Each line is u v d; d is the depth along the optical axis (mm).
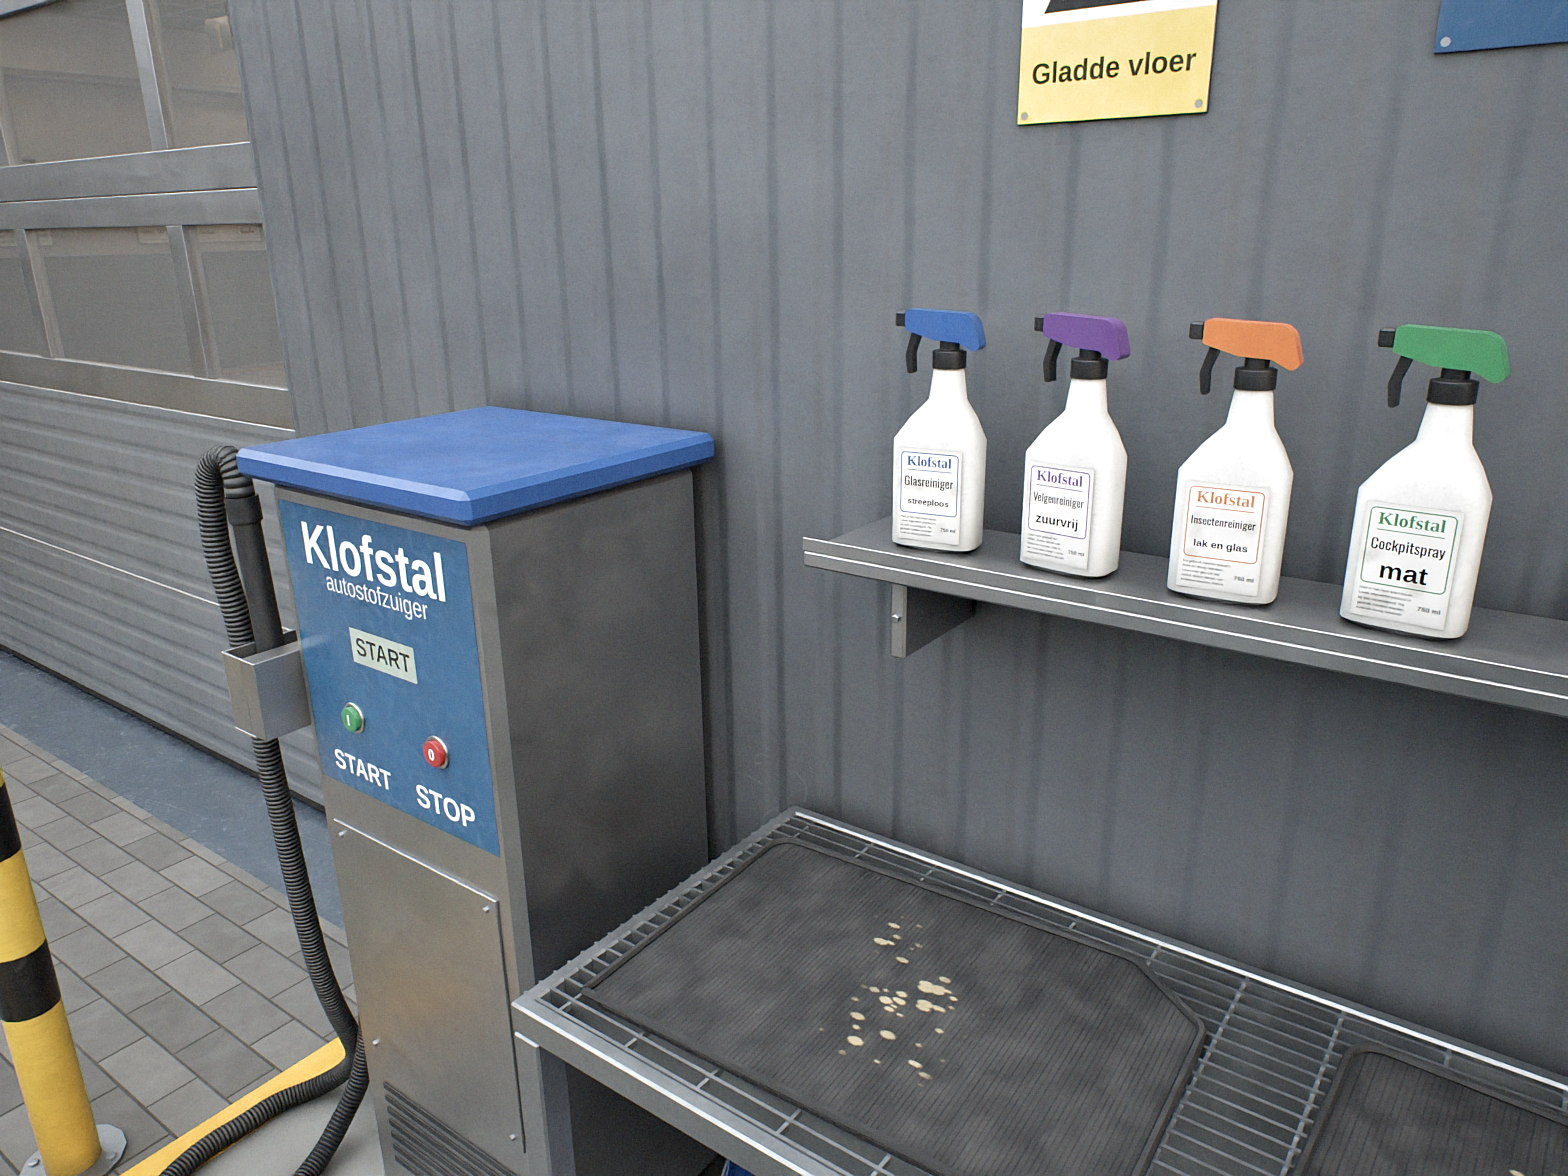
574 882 1505
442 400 1920
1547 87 927
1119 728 1316
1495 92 948
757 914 1368
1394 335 949
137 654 3708
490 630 1317
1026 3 1156
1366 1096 1071
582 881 1518
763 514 1557
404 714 1466
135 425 3273
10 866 1815
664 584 1548
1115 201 1160
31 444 3776
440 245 1816
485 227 1741
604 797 1525
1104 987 1228
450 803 1456
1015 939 1313
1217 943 1314
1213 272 1121
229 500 1554
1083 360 1103
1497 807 1094
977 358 1300
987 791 1453
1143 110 1116
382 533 1385
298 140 1969
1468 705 1086
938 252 1294
